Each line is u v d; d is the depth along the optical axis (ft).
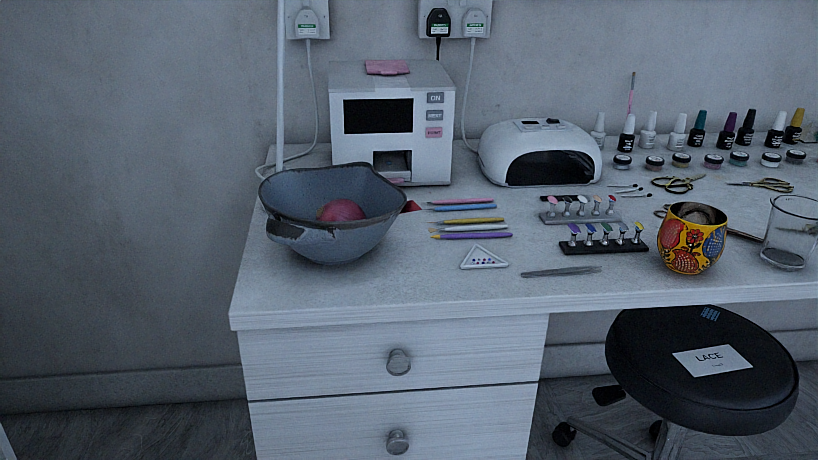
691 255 2.728
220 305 5.007
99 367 5.187
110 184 4.382
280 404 2.905
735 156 4.031
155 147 4.283
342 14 3.976
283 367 2.793
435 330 2.782
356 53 4.111
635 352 3.751
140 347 5.130
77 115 4.113
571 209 3.439
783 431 5.231
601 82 4.405
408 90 3.377
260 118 4.262
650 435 5.171
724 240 2.734
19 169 4.254
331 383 2.874
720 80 4.499
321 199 3.152
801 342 5.900
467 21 3.900
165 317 5.007
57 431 5.121
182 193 4.478
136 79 4.038
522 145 3.601
